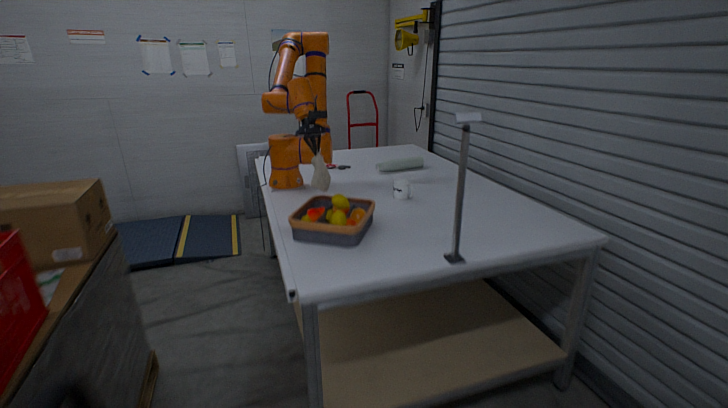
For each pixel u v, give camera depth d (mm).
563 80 1881
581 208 1873
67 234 1388
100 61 3202
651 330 1626
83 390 463
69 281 1322
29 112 3168
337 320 2046
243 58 3542
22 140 3218
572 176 1900
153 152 3566
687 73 1392
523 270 2328
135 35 3219
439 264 1386
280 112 1784
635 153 1591
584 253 1599
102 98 3294
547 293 2164
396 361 1772
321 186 1665
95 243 1493
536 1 1981
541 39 1979
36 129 3222
